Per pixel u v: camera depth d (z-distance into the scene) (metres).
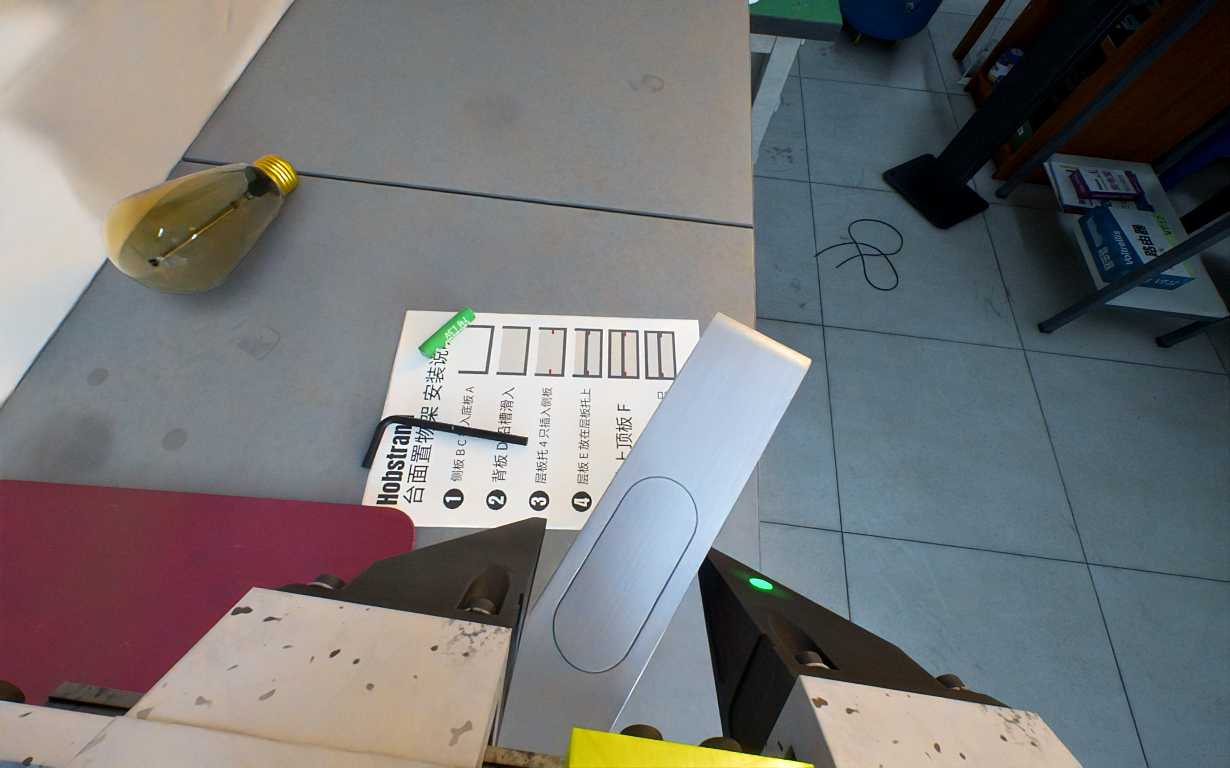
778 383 0.130
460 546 0.105
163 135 0.354
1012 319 1.367
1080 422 1.235
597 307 0.322
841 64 1.857
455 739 0.056
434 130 0.390
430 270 0.330
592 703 0.109
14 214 0.275
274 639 0.064
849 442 1.188
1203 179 1.650
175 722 0.053
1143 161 1.488
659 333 0.315
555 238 0.347
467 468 0.272
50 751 0.056
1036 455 1.191
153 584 0.237
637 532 0.120
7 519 0.248
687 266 0.340
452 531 0.257
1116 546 1.103
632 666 0.111
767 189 1.553
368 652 0.065
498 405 0.289
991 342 1.330
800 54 1.875
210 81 0.387
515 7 0.470
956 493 1.143
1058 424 1.230
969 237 1.496
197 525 0.250
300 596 0.071
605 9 0.474
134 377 0.288
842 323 1.339
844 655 0.086
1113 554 1.095
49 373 0.287
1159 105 1.332
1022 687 0.974
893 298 1.383
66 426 0.274
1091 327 1.365
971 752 0.067
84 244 0.312
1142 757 0.930
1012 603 1.042
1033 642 1.010
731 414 0.128
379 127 0.390
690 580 0.116
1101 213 1.251
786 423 1.204
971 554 1.083
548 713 0.109
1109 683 0.983
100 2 0.304
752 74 0.778
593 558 0.119
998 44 1.661
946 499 1.135
